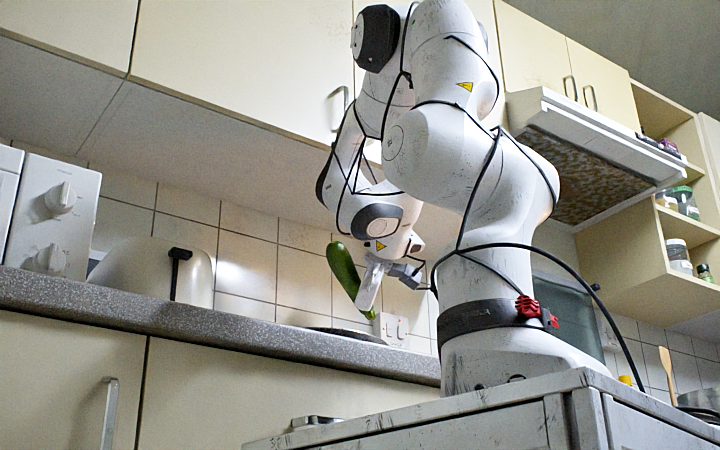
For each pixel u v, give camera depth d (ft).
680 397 5.893
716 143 8.714
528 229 2.971
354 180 4.880
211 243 5.516
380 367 3.462
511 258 2.822
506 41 6.921
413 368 3.573
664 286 7.420
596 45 9.399
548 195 3.165
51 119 4.756
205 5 4.940
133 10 4.584
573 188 7.360
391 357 3.521
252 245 5.719
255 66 4.989
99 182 3.736
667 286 7.421
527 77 6.892
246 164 5.275
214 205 5.659
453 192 2.979
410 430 2.163
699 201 8.457
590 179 7.217
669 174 7.222
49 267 3.325
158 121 4.803
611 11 8.877
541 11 8.849
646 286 7.408
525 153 3.126
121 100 4.603
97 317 2.799
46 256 3.372
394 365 3.513
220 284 5.428
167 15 4.723
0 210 3.398
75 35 4.278
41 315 2.767
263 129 4.909
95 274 4.056
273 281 5.703
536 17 8.935
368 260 5.247
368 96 4.302
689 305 7.893
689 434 2.327
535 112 6.223
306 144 5.076
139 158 5.175
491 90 3.297
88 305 2.786
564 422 1.867
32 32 4.127
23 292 2.668
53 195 3.500
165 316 2.945
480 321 2.674
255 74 4.962
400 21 3.716
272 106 4.940
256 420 3.072
